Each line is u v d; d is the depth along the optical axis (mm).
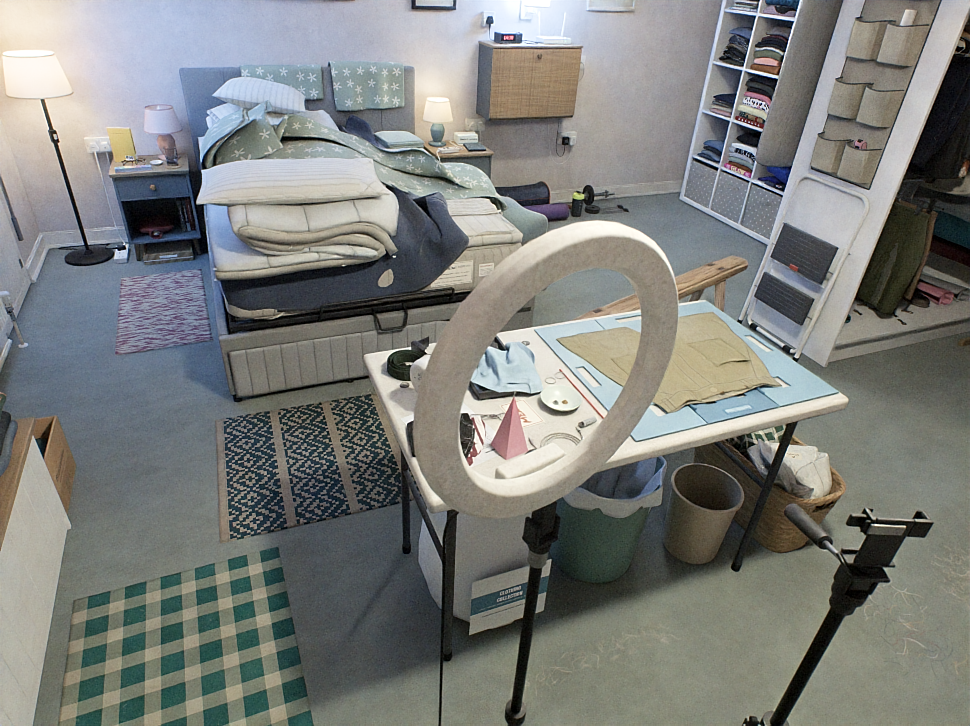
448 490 551
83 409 2711
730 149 4877
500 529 1746
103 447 2518
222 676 1759
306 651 1835
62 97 3695
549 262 490
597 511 1877
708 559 2165
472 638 1895
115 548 2109
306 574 2059
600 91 4929
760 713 1746
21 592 1678
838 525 2354
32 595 1746
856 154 2856
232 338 2641
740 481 2254
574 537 1987
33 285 3626
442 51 4344
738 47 4628
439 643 1877
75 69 3651
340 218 2495
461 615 1881
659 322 619
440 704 799
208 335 3258
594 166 5254
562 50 4386
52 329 3239
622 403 669
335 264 2579
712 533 2075
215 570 2052
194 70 3792
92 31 3591
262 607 1947
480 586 1714
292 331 2723
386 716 1691
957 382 3228
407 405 1615
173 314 3422
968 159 2945
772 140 3229
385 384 1687
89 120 3801
